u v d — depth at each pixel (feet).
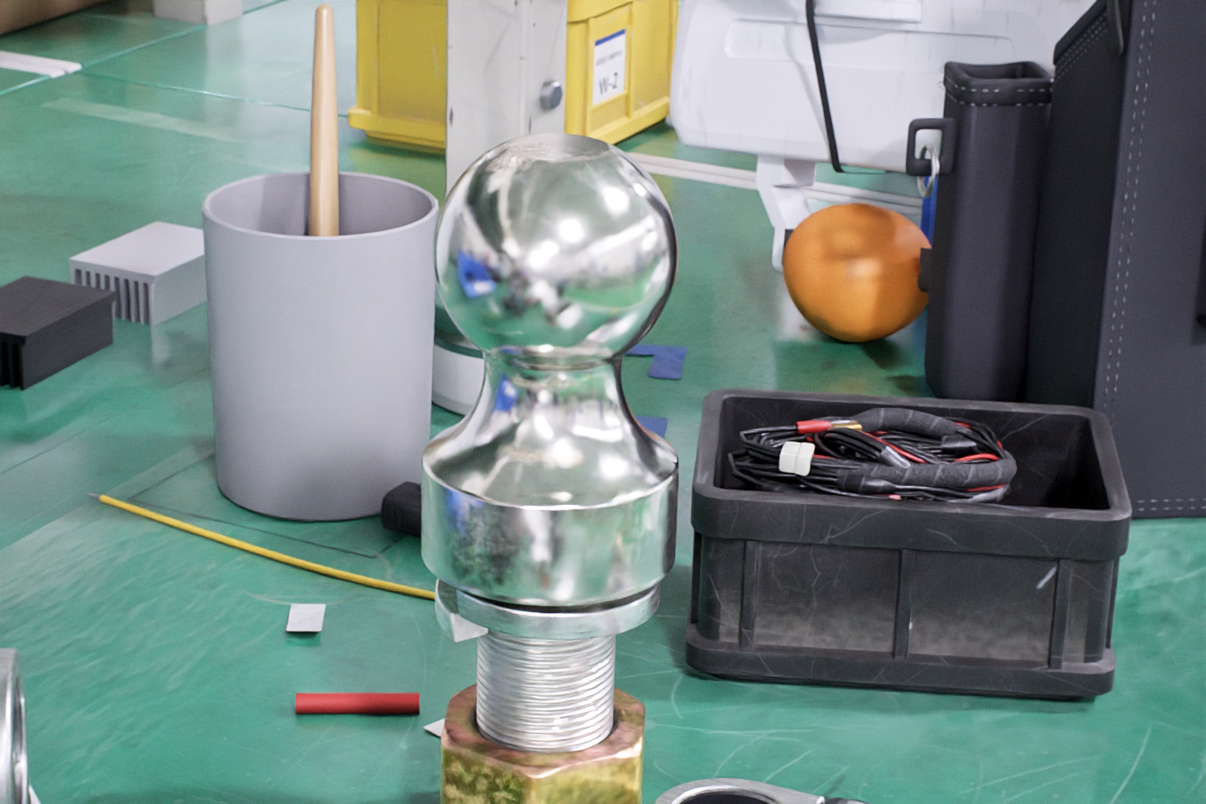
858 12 3.428
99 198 4.080
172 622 2.702
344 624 2.708
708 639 2.588
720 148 3.660
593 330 2.059
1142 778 2.449
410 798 2.381
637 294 2.062
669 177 4.254
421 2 4.310
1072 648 2.555
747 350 3.504
